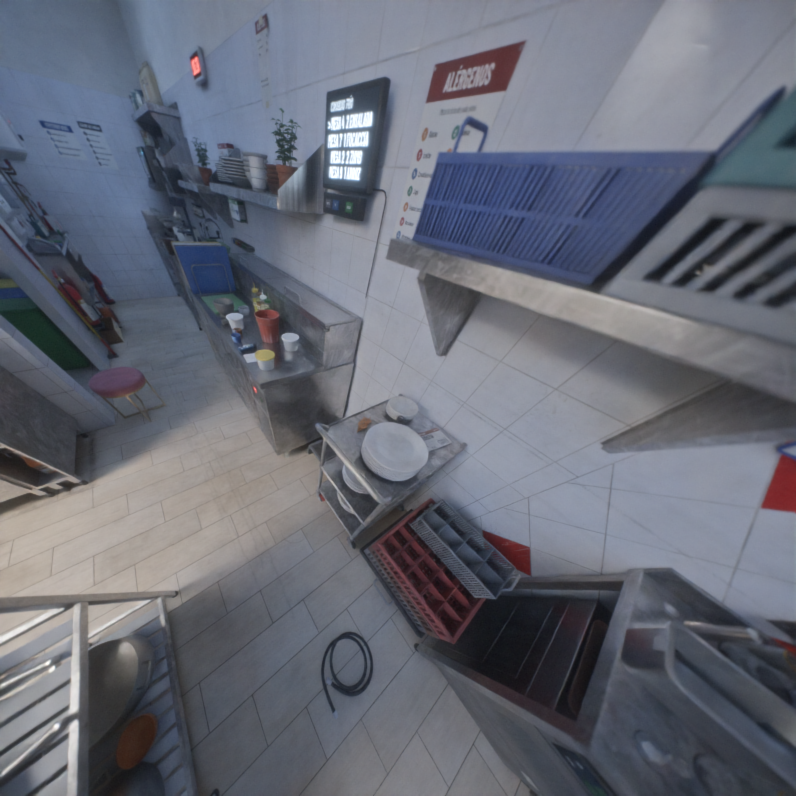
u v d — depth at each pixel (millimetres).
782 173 196
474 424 906
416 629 1046
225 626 1115
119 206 2948
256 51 1024
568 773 568
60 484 1428
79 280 2190
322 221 1127
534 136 496
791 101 184
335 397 1524
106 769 721
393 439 821
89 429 1814
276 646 1085
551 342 614
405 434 839
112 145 2617
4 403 1185
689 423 407
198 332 3132
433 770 891
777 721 420
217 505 1520
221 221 2273
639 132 402
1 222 1693
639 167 275
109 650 907
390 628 1174
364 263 1022
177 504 1497
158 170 2624
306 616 1172
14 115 2219
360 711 975
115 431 1850
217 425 2005
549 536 844
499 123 529
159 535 1361
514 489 882
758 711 434
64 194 2670
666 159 260
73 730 520
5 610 508
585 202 333
